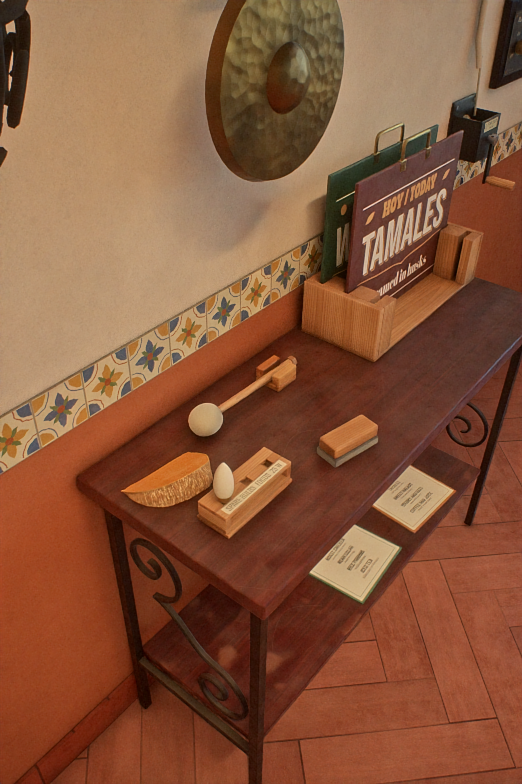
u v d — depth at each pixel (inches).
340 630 64.13
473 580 80.26
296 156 44.98
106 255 42.63
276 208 54.60
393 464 49.72
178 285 49.10
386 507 76.11
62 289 40.97
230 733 57.21
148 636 66.11
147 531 45.08
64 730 60.94
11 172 35.19
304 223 58.62
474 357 60.43
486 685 69.92
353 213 54.49
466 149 73.10
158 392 52.21
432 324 64.55
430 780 62.48
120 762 63.41
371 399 55.57
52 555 50.04
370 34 55.02
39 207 37.39
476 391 58.09
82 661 58.77
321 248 62.15
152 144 41.89
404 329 63.20
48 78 34.63
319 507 46.37
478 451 97.72
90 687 61.50
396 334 62.53
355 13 52.36
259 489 45.16
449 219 83.20
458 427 101.76
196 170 45.81
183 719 66.81
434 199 65.02
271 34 38.46
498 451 97.77
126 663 64.86
